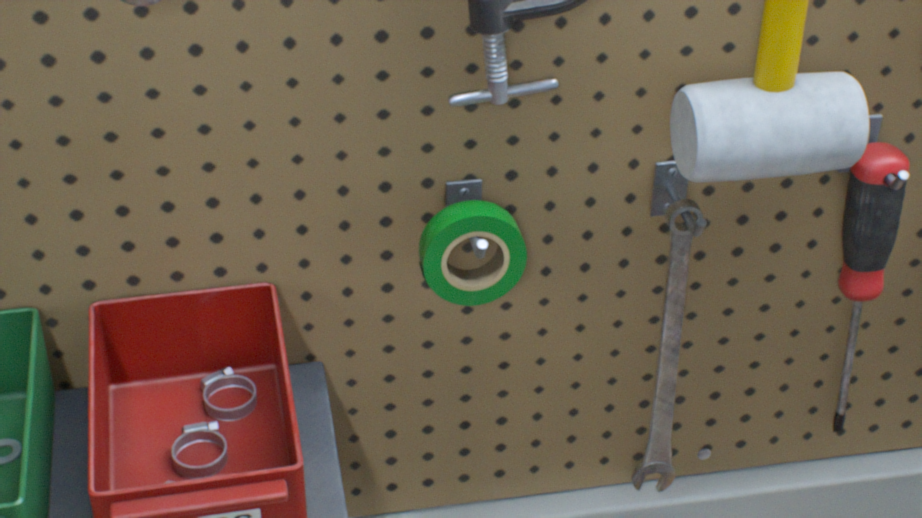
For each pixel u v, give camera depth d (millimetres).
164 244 871
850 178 900
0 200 833
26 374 902
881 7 865
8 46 778
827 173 932
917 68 896
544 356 982
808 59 877
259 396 913
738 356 1015
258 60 810
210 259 884
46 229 850
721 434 1059
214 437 877
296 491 784
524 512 1051
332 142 850
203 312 899
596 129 879
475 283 880
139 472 860
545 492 1067
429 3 808
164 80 807
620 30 841
